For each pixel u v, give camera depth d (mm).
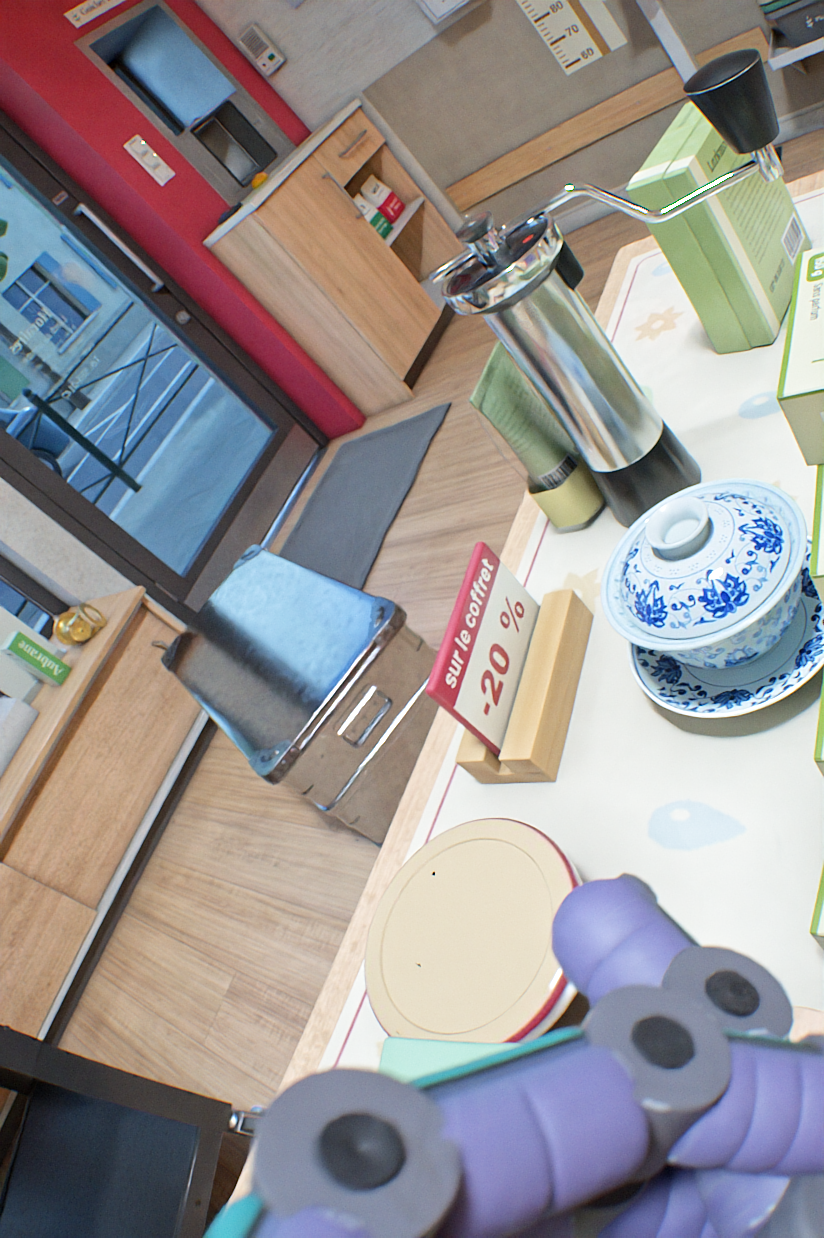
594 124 2530
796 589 313
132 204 2461
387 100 2753
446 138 2816
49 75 2171
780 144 2304
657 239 467
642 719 386
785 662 336
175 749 2216
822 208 548
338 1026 388
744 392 482
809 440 258
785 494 320
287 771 1384
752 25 2010
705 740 354
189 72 2711
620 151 2596
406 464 2582
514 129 2680
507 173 2843
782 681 329
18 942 1813
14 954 1802
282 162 2839
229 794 2077
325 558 2548
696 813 334
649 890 75
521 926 308
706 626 309
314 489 2968
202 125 2668
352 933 425
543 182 2833
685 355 551
